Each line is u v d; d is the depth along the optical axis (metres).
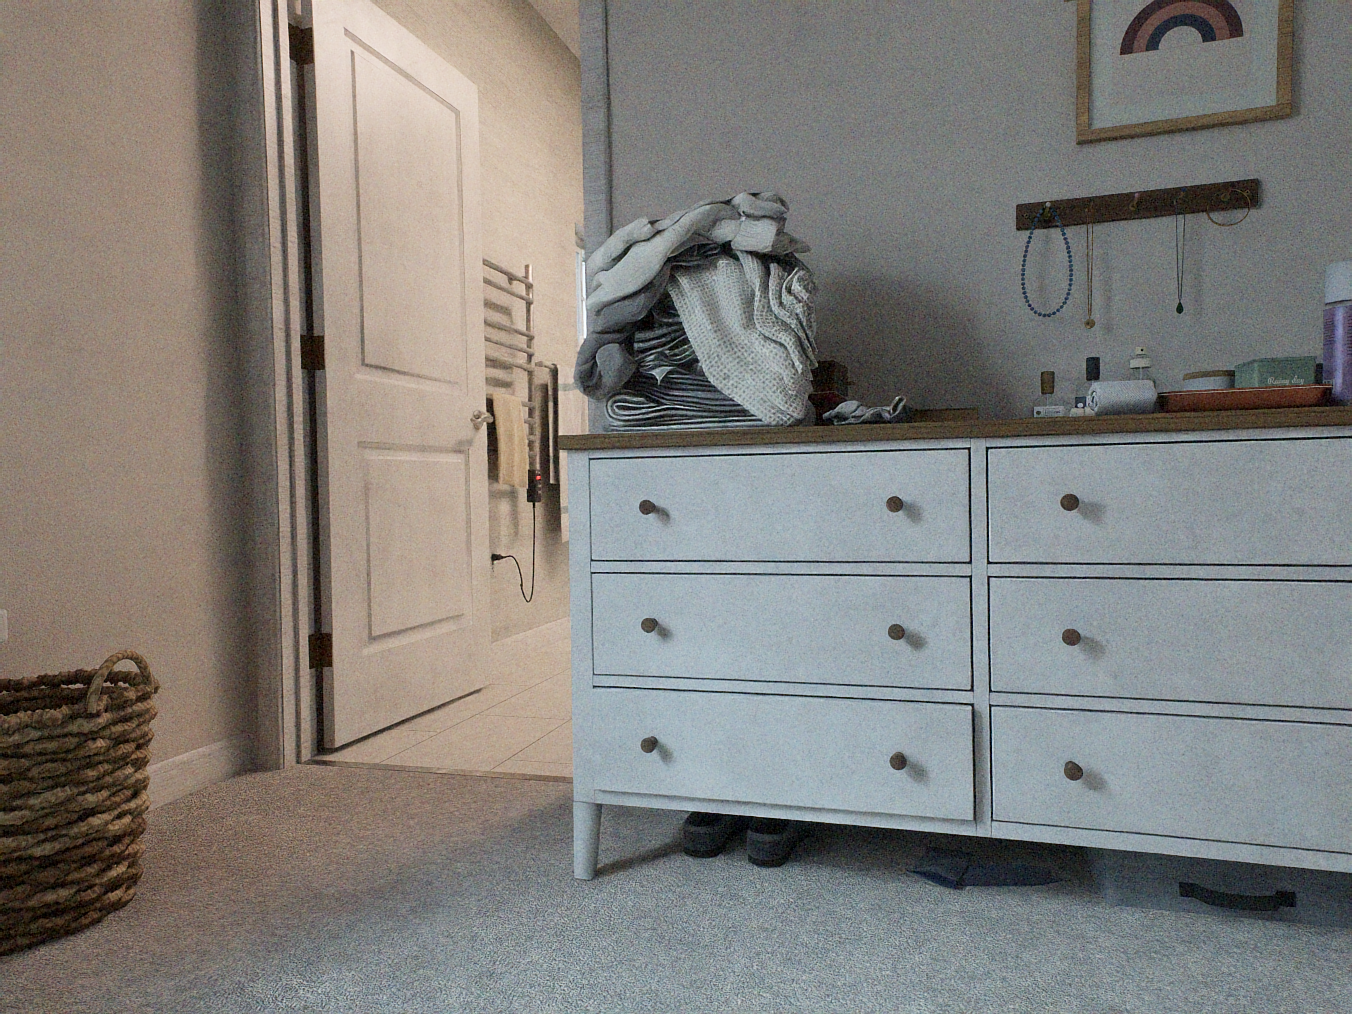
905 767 1.438
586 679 1.599
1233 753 1.327
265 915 1.512
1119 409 1.361
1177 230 1.731
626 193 2.023
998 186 1.814
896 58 1.860
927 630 1.436
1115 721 1.367
